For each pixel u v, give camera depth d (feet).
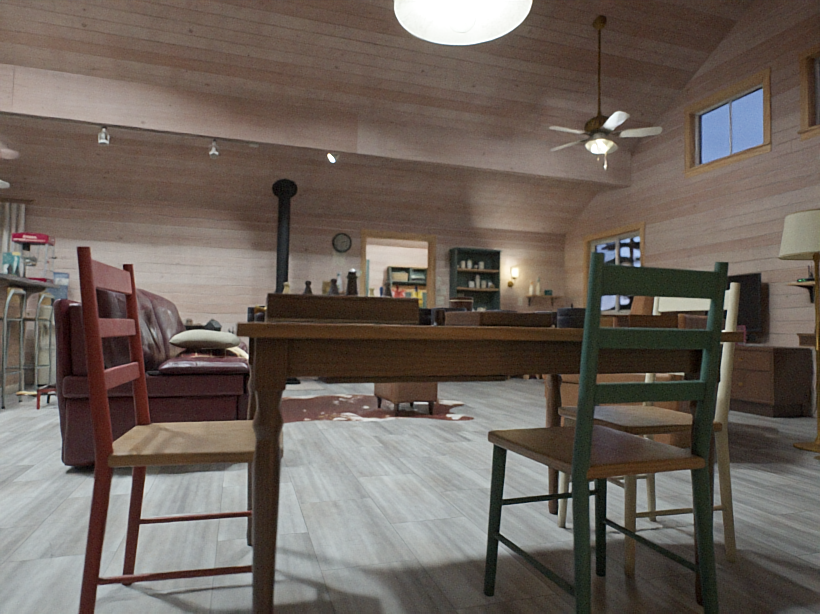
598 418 5.638
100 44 15.576
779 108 16.295
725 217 17.999
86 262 3.757
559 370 4.240
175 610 4.378
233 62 16.609
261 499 3.462
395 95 18.462
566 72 18.601
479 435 11.695
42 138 18.029
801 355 15.065
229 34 15.832
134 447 3.965
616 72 18.887
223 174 20.490
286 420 13.010
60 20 14.846
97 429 3.728
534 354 4.176
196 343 10.227
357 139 18.884
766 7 16.808
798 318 15.543
